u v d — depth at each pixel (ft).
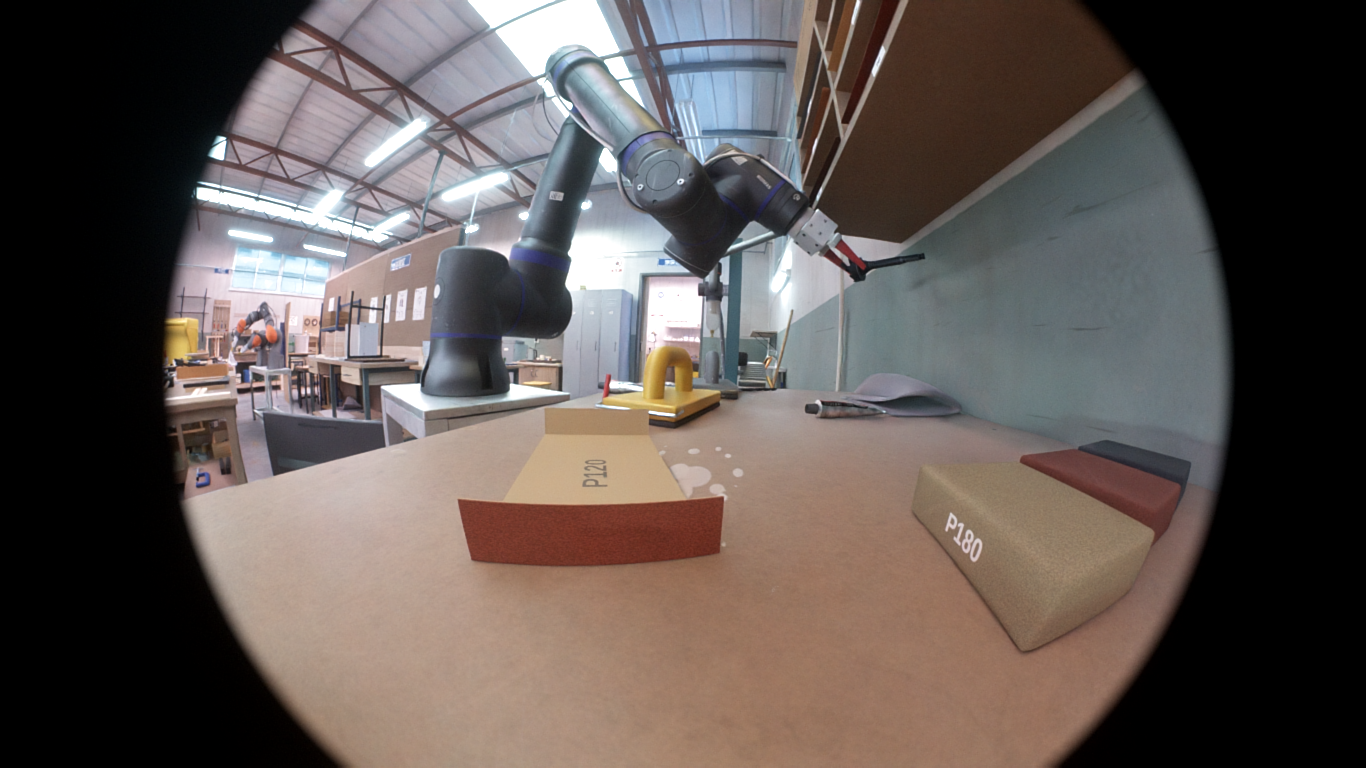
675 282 22.488
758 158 1.525
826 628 0.198
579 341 13.719
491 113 7.249
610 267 14.885
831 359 4.001
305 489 0.199
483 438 0.660
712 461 0.663
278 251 6.808
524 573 0.246
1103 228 0.351
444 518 0.299
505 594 0.208
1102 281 0.411
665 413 0.930
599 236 14.903
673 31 5.105
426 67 3.865
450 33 3.192
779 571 0.289
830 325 4.092
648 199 1.169
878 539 0.333
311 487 0.213
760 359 14.143
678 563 0.303
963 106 0.589
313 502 0.188
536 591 0.224
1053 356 0.694
